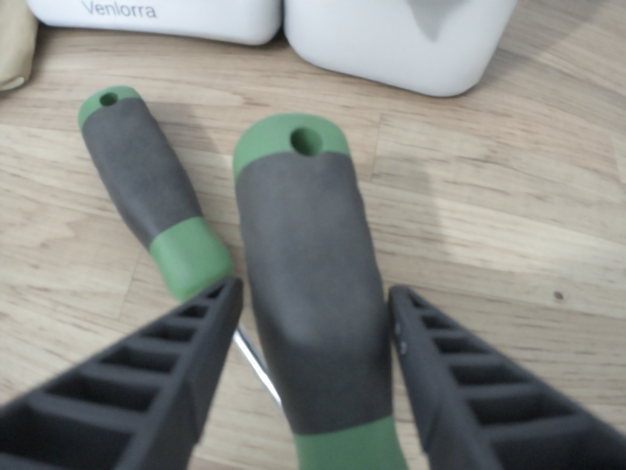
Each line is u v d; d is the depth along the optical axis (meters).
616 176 0.193
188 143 0.181
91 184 0.170
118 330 0.146
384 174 0.180
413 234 0.169
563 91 0.216
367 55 0.182
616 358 0.151
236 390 0.140
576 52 0.237
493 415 0.059
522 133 0.197
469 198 0.178
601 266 0.169
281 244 0.088
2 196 0.165
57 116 0.185
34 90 0.193
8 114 0.185
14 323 0.142
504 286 0.162
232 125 0.186
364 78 0.204
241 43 0.197
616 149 0.201
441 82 0.185
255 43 0.195
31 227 0.160
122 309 0.149
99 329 0.145
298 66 0.204
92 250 0.158
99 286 0.152
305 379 0.082
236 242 0.163
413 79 0.188
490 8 0.141
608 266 0.170
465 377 0.069
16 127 0.182
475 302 0.159
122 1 0.177
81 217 0.163
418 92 0.197
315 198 0.092
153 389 0.057
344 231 0.092
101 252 0.157
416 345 0.075
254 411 0.138
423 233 0.170
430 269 0.164
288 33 0.192
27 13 0.197
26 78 0.189
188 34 0.196
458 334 0.079
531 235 0.173
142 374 0.058
